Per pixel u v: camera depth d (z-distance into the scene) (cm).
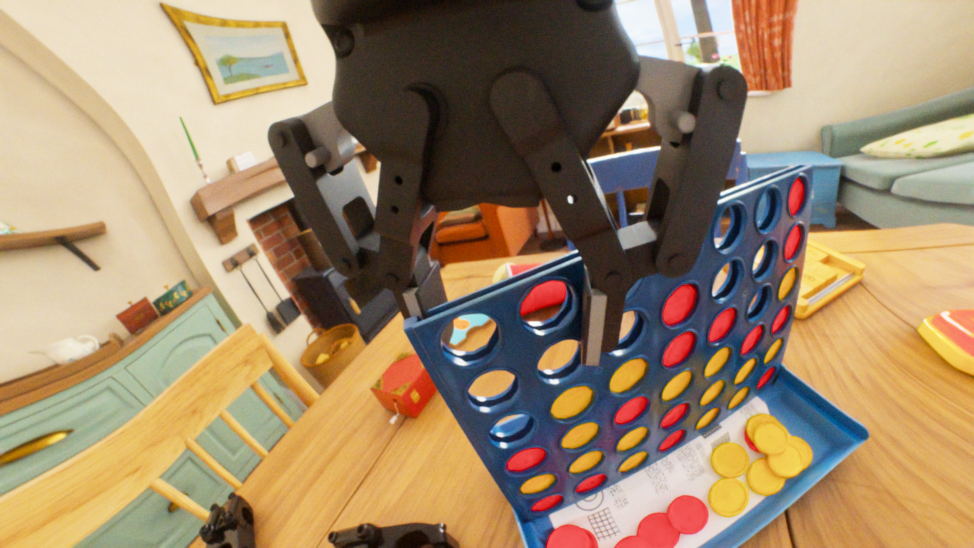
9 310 79.2
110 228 96.3
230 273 126.4
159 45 89.2
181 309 97.4
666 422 19.3
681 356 16.7
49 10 73.9
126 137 88.9
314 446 34.0
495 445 15.2
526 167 7.9
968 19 112.5
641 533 17.4
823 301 26.3
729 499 16.7
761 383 21.7
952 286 22.3
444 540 18.8
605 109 6.7
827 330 24.2
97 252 92.9
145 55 86.3
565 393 15.3
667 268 8.7
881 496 13.1
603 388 15.4
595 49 5.9
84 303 89.7
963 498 12.6
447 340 14.1
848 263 27.5
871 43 120.8
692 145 6.6
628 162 60.1
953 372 16.8
